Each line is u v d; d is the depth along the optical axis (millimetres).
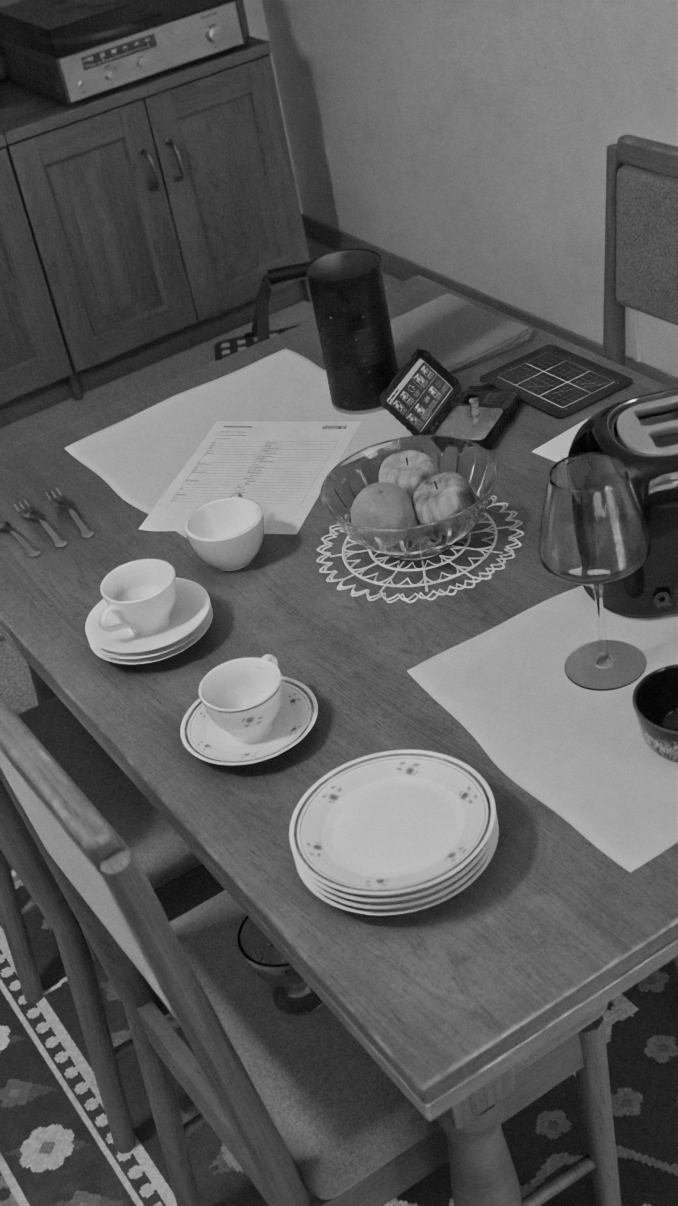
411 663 1682
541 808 1467
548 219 3705
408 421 2036
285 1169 1509
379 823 1439
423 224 4198
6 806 1793
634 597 1654
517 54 3530
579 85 3393
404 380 2087
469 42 3664
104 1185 2118
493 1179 1509
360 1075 1606
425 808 1445
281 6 4334
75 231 3907
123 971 1768
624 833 1421
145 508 2047
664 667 1503
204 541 1842
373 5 3941
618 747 1517
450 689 1633
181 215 4041
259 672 1625
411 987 1317
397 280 4417
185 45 3867
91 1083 2263
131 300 4066
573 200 3590
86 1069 2286
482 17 3580
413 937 1362
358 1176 1547
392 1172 1595
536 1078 1668
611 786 1474
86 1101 2238
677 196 2257
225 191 4082
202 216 4083
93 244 3944
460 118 3832
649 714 1506
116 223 3954
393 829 1429
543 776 1501
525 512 1888
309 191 4671
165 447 2176
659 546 1612
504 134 3706
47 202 3832
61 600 1900
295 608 1803
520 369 2183
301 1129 1565
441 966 1331
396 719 1609
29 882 1869
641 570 1630
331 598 1808
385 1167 1584
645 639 1648
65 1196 2114
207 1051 1384
